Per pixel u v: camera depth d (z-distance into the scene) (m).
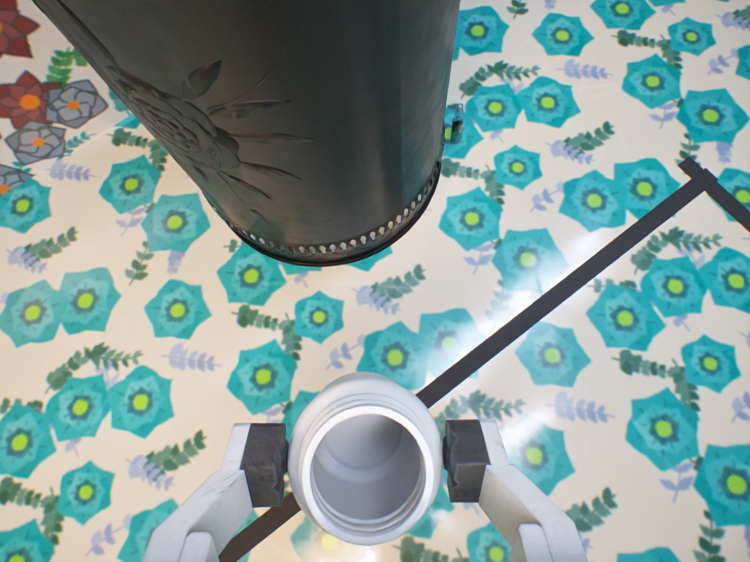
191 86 0.187
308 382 0.374
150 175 0.431
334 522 0.128
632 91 0.434
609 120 0.427
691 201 0.402
